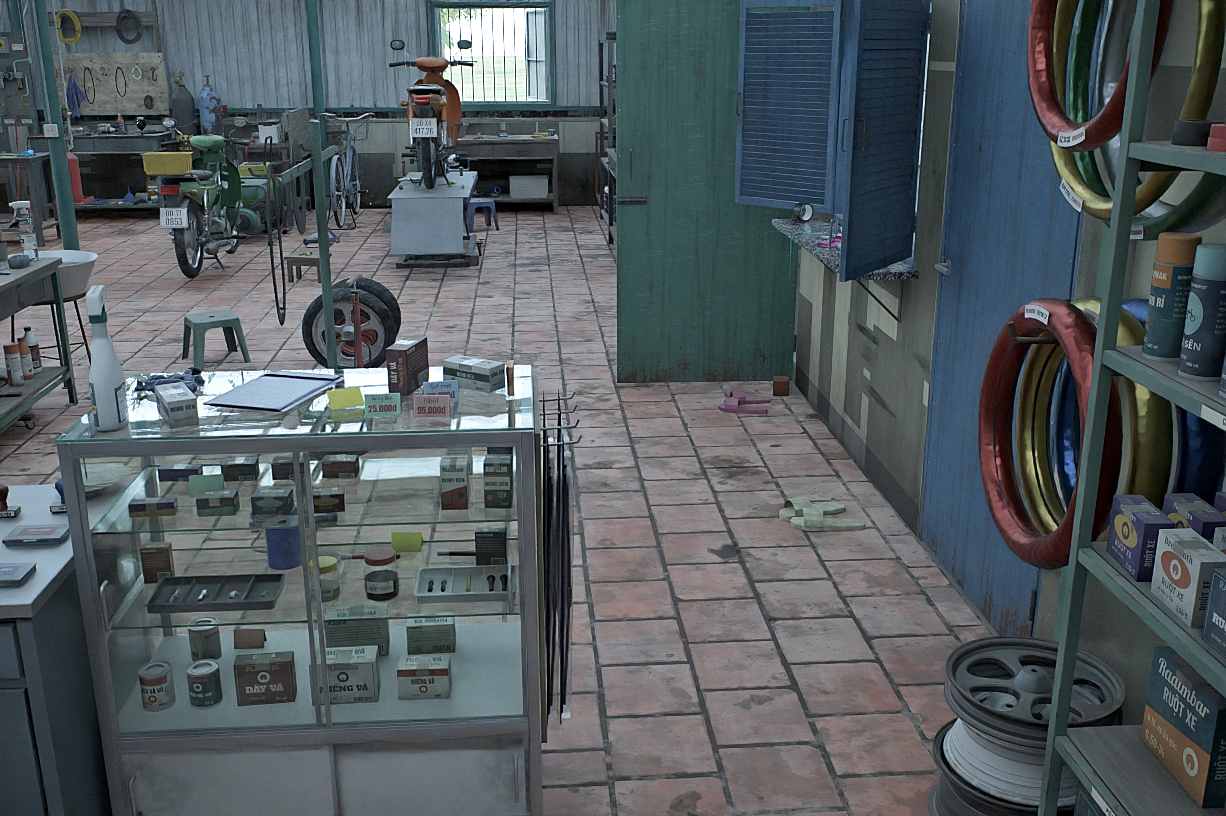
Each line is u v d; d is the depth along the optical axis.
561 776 2.891
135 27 11.939
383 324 6.198
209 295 8.407
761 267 6.023
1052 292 3.124
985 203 3.565
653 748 3.005
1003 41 3.402
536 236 10.920
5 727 2.203
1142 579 1.928
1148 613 1.832
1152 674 2.118
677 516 4.472
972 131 3.654
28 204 5.517
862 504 4.587
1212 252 1.728
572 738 3.049
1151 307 1.884
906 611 3.723
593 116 12.738
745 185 5.642
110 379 2.216
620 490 4.734
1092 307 2.368
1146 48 1.814
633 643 3.530
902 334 4.380
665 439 5.340
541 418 5.641
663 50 5.688
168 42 12.193
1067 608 2.104
